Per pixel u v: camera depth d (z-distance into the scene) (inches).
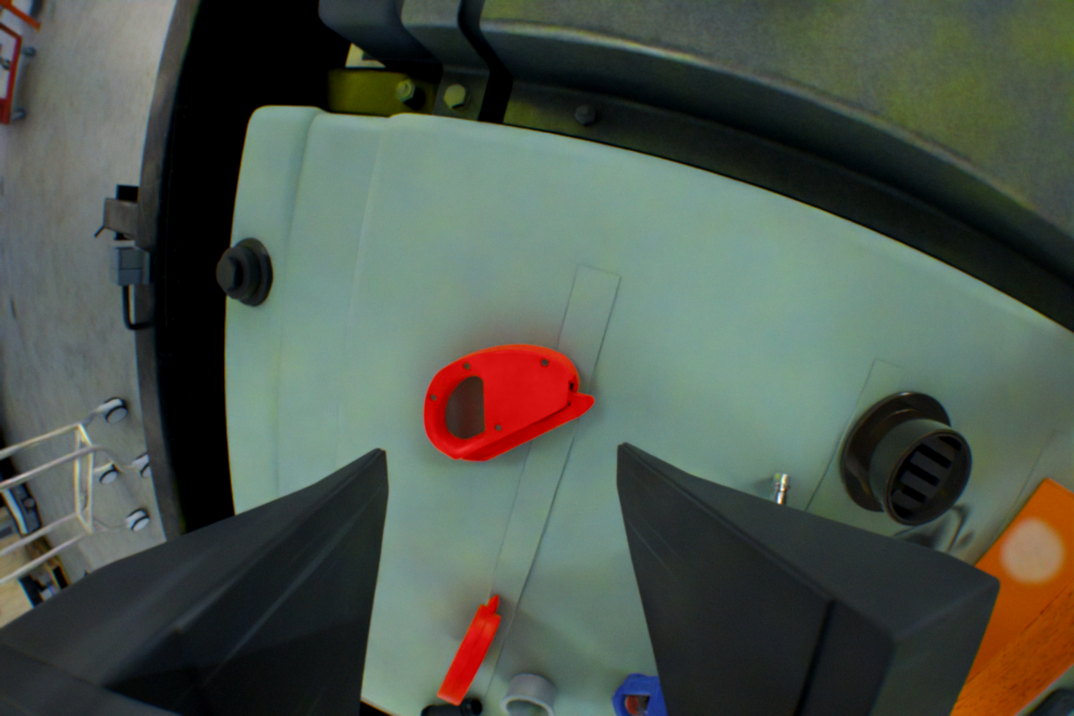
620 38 7.15
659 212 8.01
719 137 9.81
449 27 8.29
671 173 7.85
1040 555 5.73
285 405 11.52
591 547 9.97
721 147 9.86
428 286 9.46
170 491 12.85
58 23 40.38
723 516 2.17
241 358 11.41
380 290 9.76
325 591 2.25
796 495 8.52
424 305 9.58
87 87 40.30
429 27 8.40
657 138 10.19
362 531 2.98
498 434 8.99
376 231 9.47
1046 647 5.01
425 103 11.43
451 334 9.58
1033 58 4.67
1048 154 5.11
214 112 10.54
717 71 7.04
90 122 41.26
